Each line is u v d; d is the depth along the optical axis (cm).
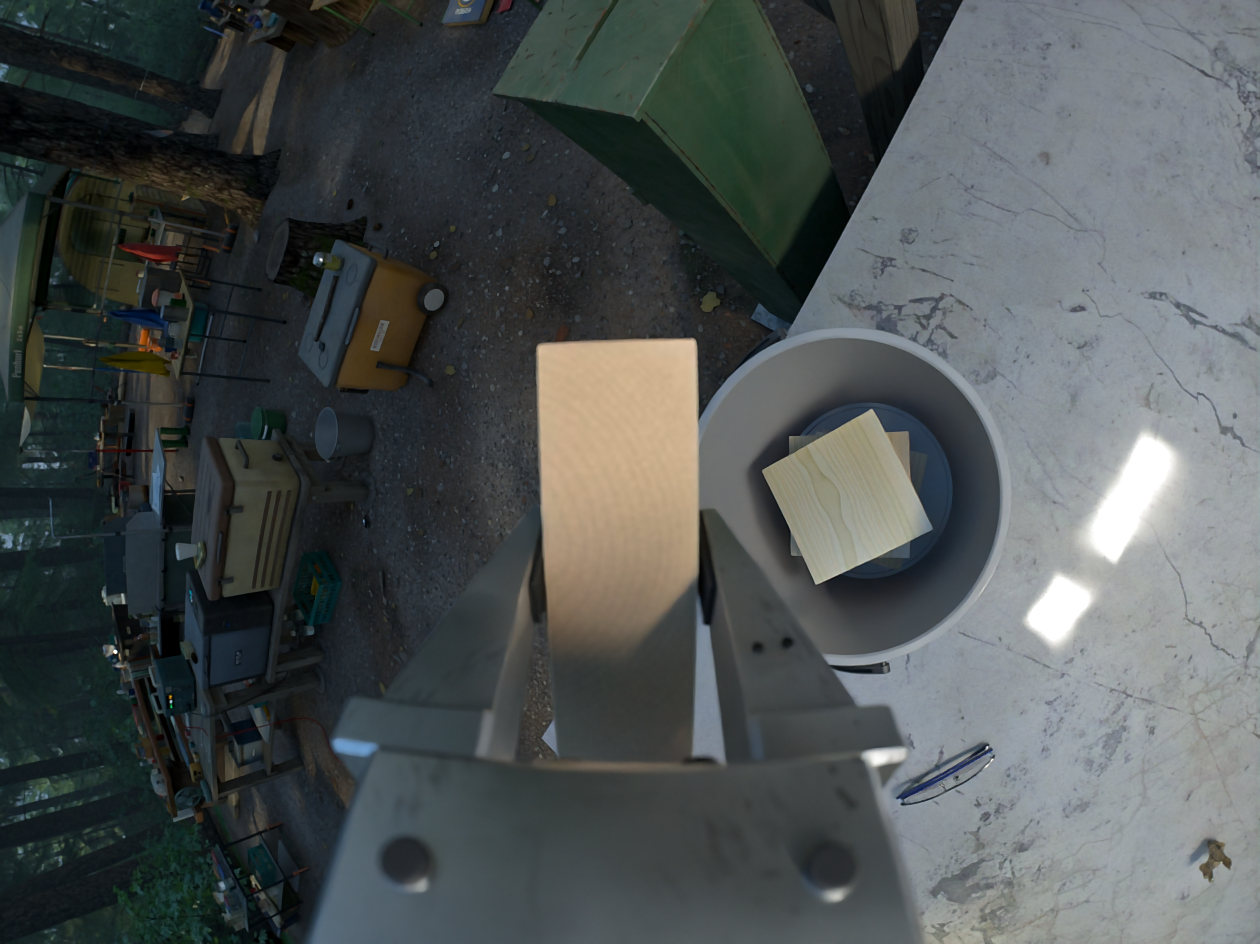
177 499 316.0
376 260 186.5
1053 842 45.4
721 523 14.0
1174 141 34.5
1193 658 37.6
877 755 7.3
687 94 45.0
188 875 530.5
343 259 192.0
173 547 300.2
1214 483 36.7
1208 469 37.1
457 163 216.4
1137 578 42.2
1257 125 27.8
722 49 43.5
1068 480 47.0
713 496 50.3
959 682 54.1
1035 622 49.2
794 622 10.6
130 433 768.4
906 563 57.3
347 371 202.1
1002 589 51.5
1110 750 42.7
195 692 249.3
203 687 227.9
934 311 54.7
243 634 235.1
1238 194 31.1
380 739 7.5
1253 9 24.2
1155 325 39.7
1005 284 49.6
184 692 239.1
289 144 343.4
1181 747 37.4
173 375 552.0
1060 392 47.1
